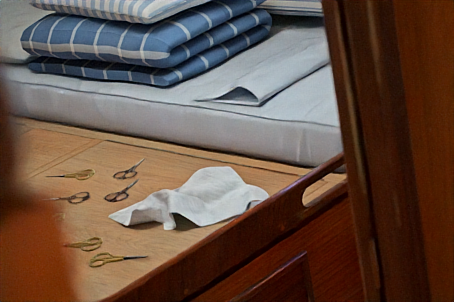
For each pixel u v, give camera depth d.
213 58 3.112
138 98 3.045
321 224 2.549
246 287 2.400
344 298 2.640
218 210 2.560
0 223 0.250
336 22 1.256
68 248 0.265
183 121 2.944
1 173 0.258
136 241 2.520
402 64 1.266
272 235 2.437
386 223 1.312
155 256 2.437
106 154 3.035
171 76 3.031
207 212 2.586
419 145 1.292
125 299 2.165
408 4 1.231
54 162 3.048
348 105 1.289
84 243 2.548
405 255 1.316
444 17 1.206
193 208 2.564
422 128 1.280
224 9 3.151
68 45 3.195
